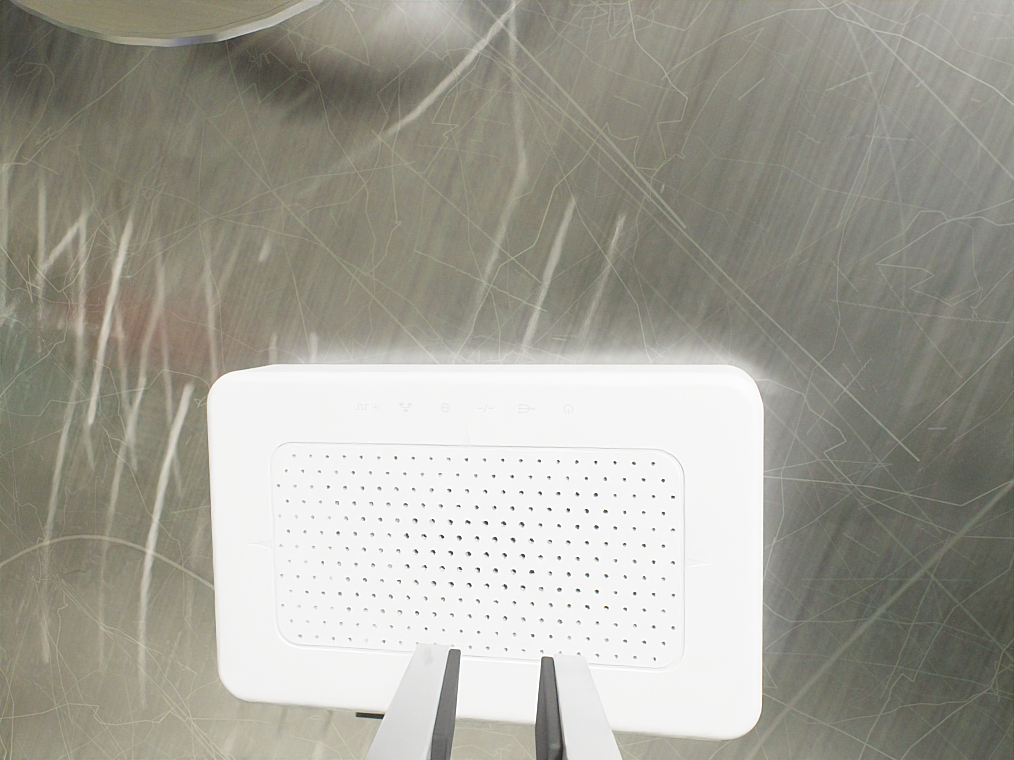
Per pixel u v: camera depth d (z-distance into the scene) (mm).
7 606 285
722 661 214
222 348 264
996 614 227
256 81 255
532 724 229
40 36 267
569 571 220
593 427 216
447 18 243
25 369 277
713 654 214
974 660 229
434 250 248
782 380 233
